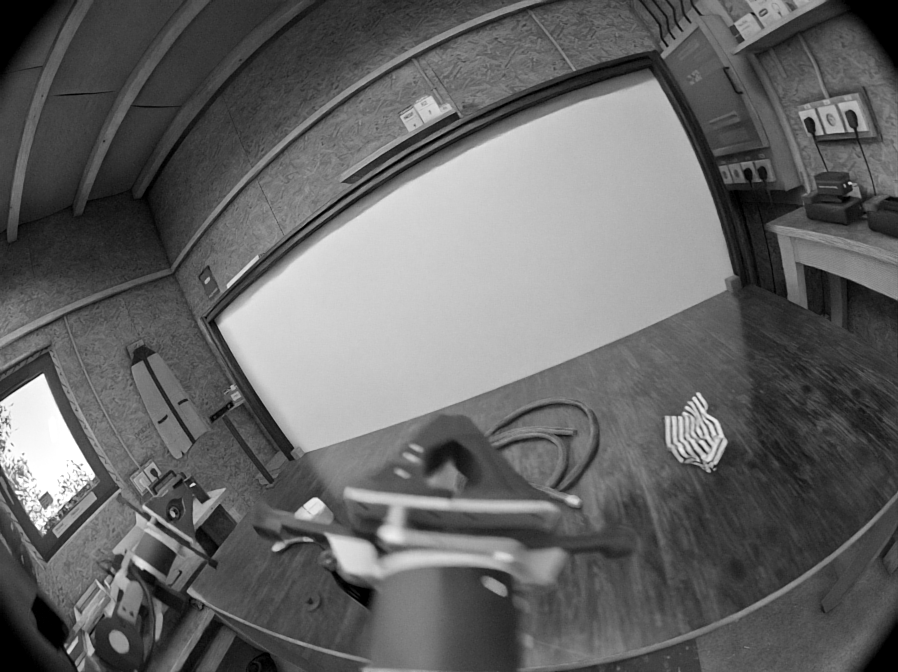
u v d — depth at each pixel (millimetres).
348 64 1246
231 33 969
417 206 834
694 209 682
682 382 559
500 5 1011
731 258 689
